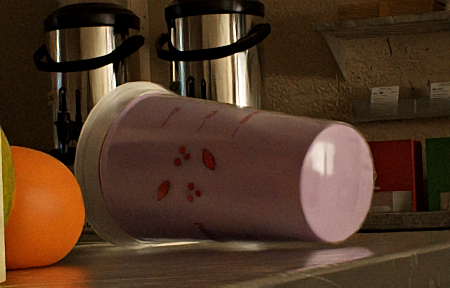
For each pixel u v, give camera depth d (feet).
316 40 11.749
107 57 11.084
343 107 11.635
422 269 1.907
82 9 11.218
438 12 10.554
